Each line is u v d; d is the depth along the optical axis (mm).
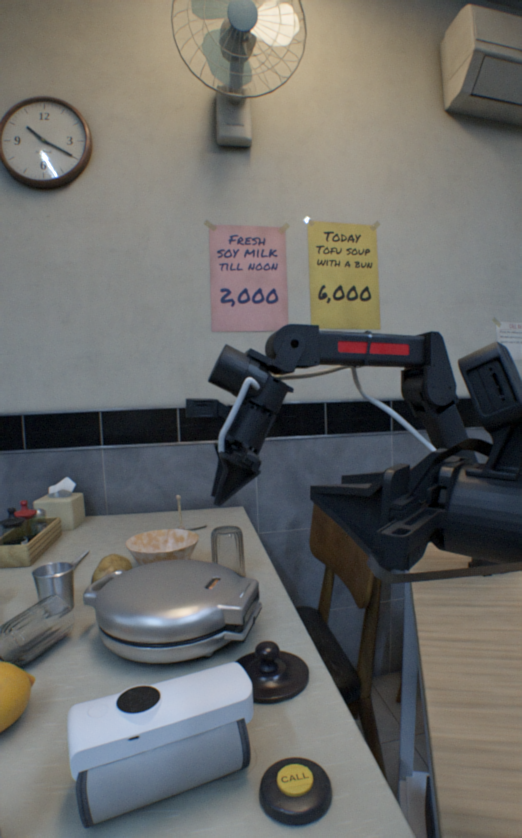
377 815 319
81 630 635
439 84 1511
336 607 1551
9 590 776
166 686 365
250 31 1143
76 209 1289
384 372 1536
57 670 529
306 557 1513
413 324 1547
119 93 1286
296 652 574
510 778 325
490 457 242
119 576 643
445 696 438
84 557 966
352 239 1479
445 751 362
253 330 1430
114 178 1305
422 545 247
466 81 1378
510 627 567
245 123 1329
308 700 472
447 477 245
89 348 1329
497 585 704
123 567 752
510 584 704
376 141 1475
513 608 620
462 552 252
